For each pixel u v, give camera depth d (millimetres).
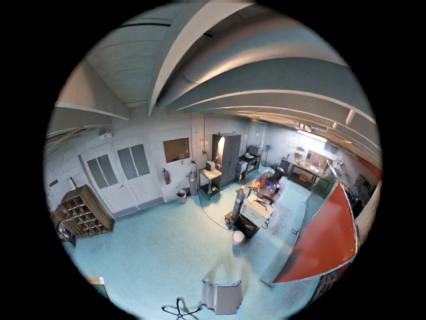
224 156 2628
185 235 1718
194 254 1351
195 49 237
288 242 1342
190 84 381
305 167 2906
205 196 2882
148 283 583
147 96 870
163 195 2374
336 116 217
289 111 744
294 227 1646
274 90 280
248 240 1611
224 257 1311
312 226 947
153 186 2203
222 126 2721
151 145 1749
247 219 1532
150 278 696
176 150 2138
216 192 2878
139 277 619
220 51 147
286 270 633
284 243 1354
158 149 1881
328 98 115
